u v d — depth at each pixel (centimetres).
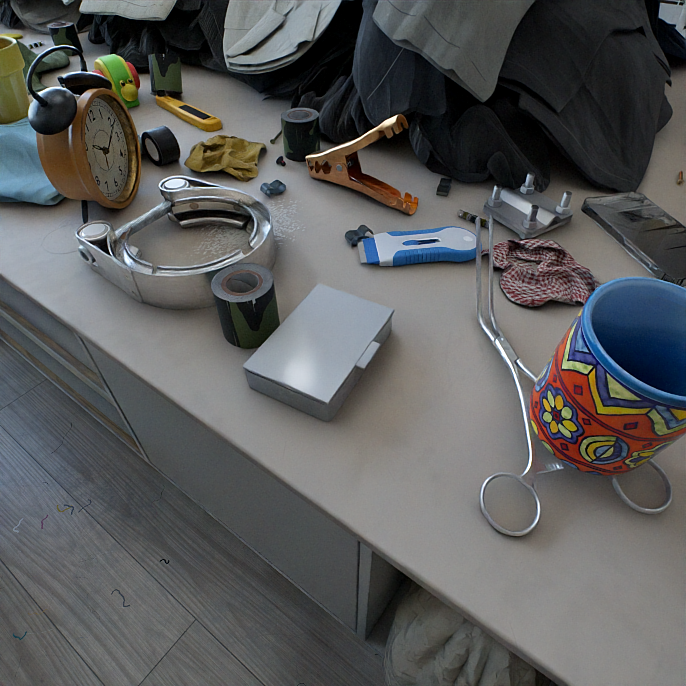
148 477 123.1
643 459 27.8
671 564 27.7
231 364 38.6
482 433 33.9
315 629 99.0
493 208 52.1
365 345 36.6
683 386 28.6
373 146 66.1
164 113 74.8
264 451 33.0
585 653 24.6
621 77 58.4
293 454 32.9
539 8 56.5
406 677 68.9
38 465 125.6
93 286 45.5
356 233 49.6
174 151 61.1
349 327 38.0
